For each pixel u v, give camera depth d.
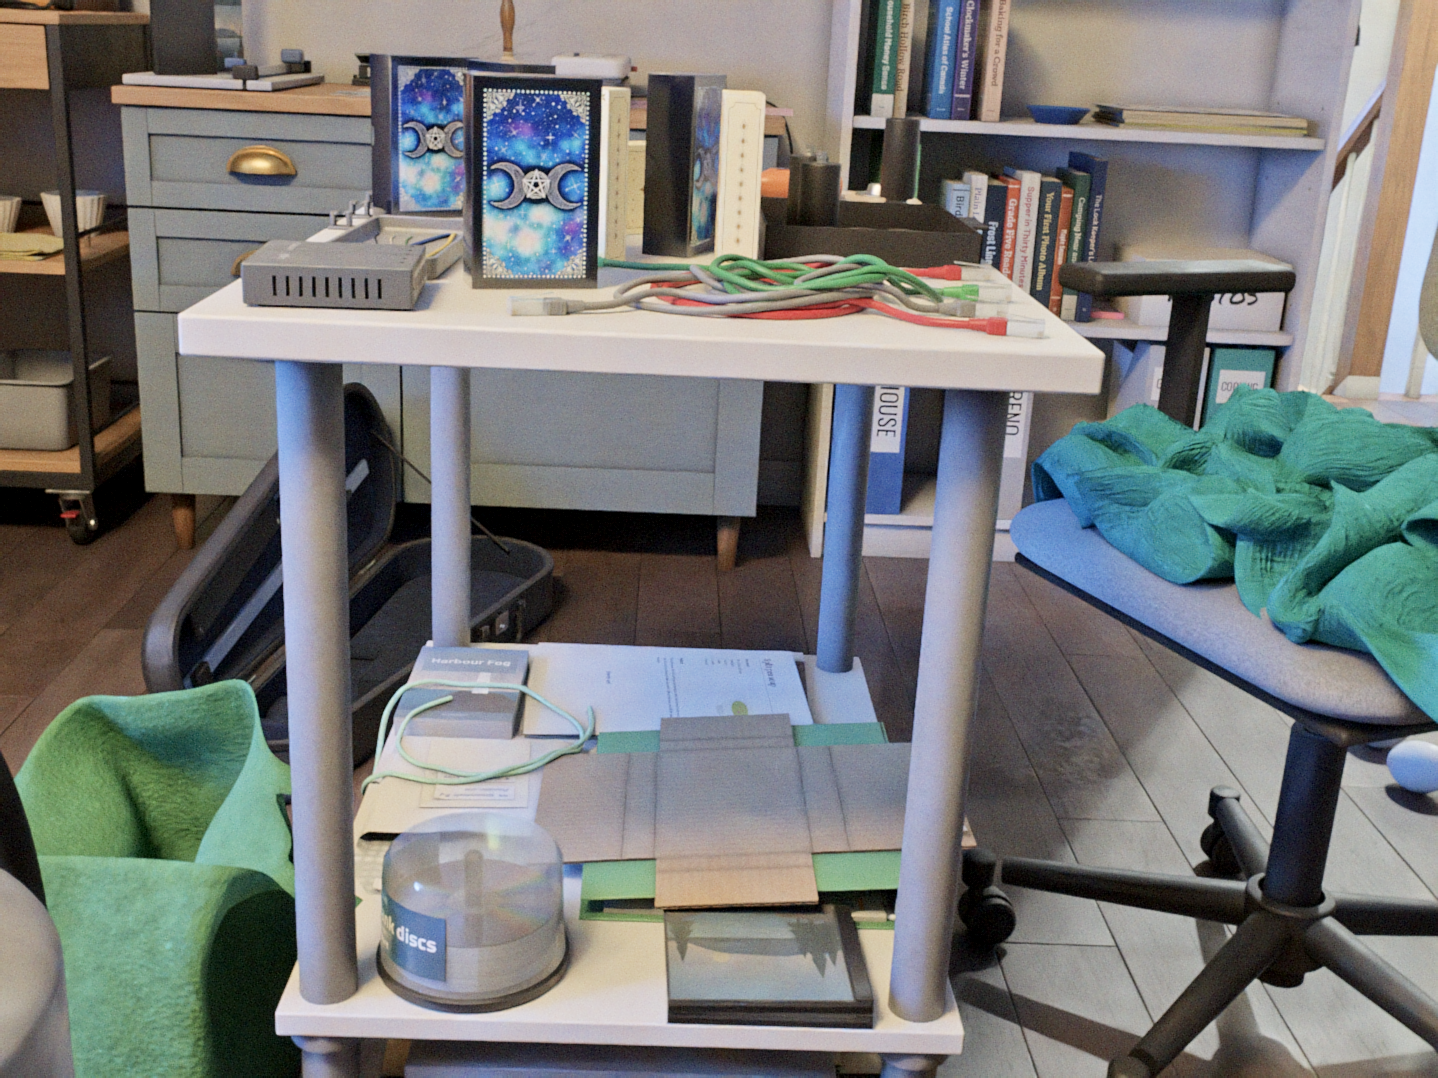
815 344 0.907
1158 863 1.776
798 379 0.913
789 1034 1.085
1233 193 2.858
